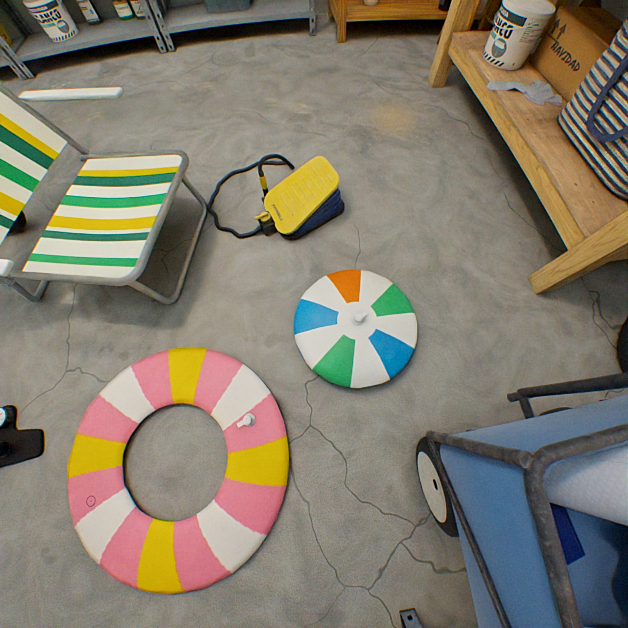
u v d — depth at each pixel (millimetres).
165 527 624
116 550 593
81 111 1272
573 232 732
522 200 1030
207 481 689
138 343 827
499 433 413
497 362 799
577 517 419
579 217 700
